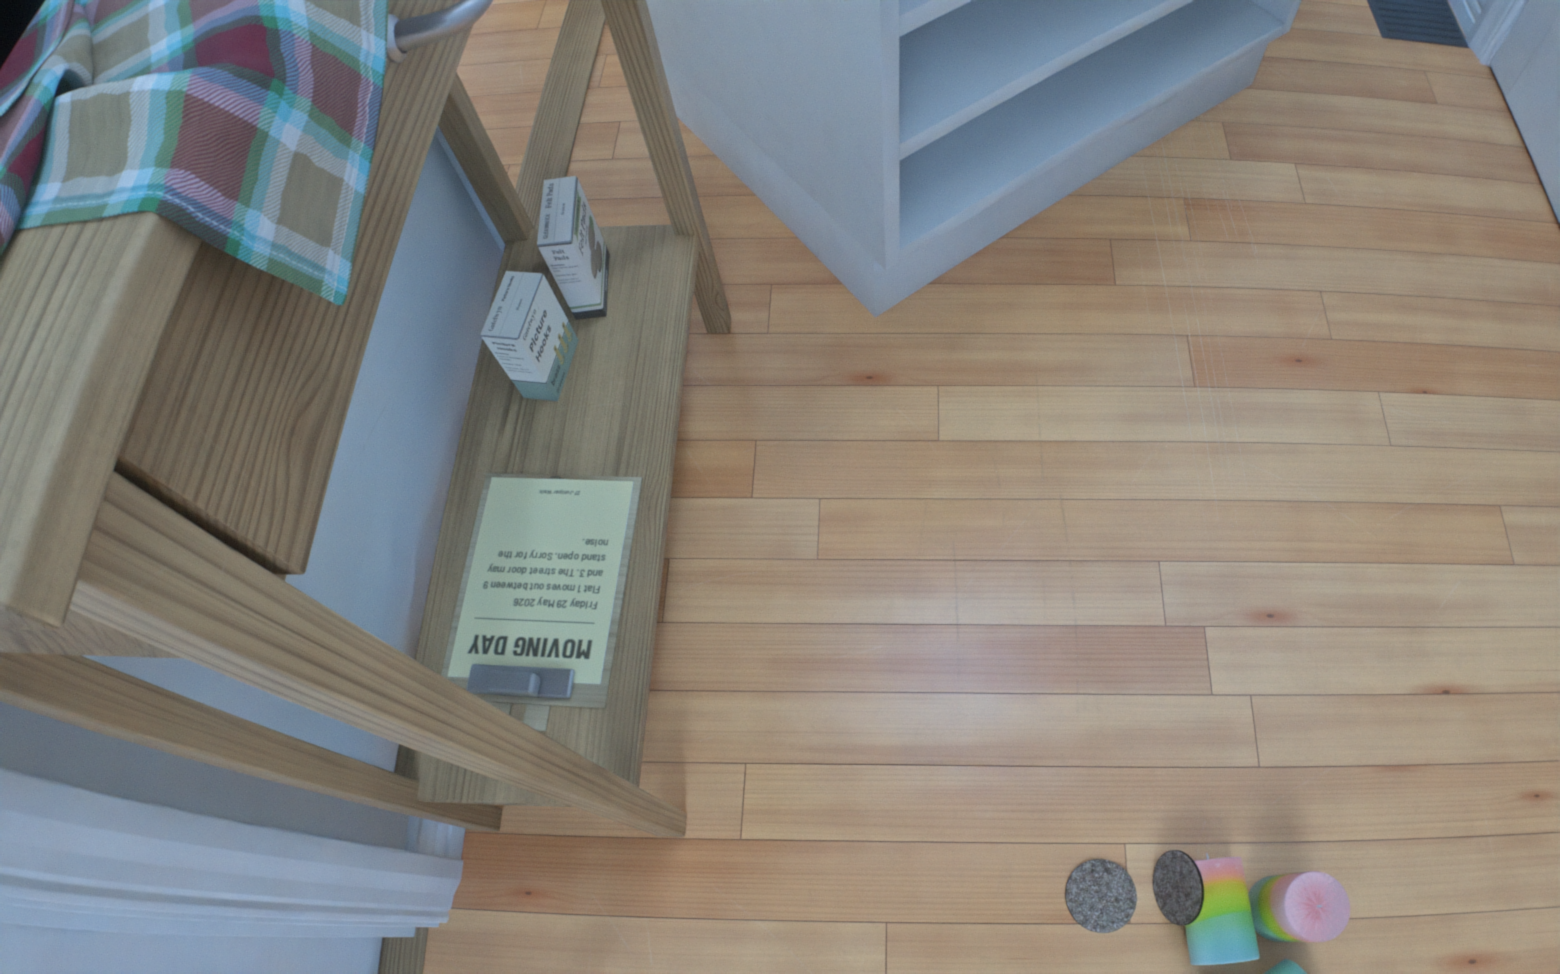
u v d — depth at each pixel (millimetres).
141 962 569
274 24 258
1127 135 1214
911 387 1132
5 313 214
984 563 1044
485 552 851
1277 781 948
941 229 1063
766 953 896
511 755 513
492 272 1025
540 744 556
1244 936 832
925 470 1089
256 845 607
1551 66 1190
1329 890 812
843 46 818
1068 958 889
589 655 813
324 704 360
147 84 226
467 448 898
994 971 886
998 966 888
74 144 229
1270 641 1004
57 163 230
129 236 221
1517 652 993
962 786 952
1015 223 1212
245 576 292
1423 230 1218
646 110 826
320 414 328
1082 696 985
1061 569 1040
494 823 929
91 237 222
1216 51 1162
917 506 1072
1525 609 1011
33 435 198
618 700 802
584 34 1388
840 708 985
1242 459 1087
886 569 1043
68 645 300
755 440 1109
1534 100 1242
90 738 479
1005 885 916
